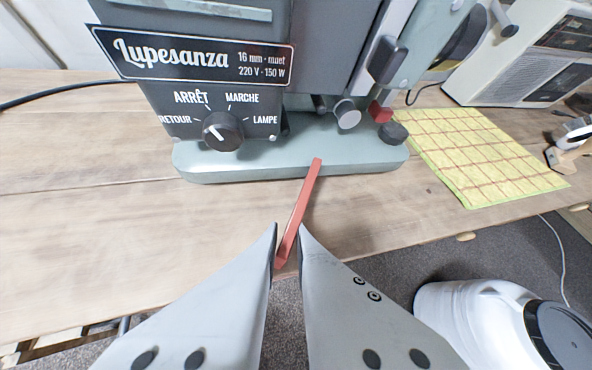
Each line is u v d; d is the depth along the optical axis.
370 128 0.238
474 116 0.383
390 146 0.223
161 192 0.195
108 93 0.267
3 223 0.159
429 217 0.228
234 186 0.212
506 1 0.336
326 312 0.058
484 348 0.520
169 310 0.057
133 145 0.223
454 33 0.128
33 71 0.270
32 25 0.246
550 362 0.440
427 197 0.246
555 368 0.435
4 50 0.260
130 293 0.145
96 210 0.176
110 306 0.139
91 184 0.189
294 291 0.778
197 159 0.171
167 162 0.217
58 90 0.251
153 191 0.195
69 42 0.268
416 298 0.797
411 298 0.830
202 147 0.180
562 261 1.057
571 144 0.348
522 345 0.483
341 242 0.194
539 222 1.199
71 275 0.146
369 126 0.240
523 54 0.309
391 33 0.119
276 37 0.098
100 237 0.164
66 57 0.282
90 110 0.245
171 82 0.108
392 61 0.114
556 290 0.953
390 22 0.114
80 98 0.254
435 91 0.433
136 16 0.082
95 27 0.082
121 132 0.232
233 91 0.119
